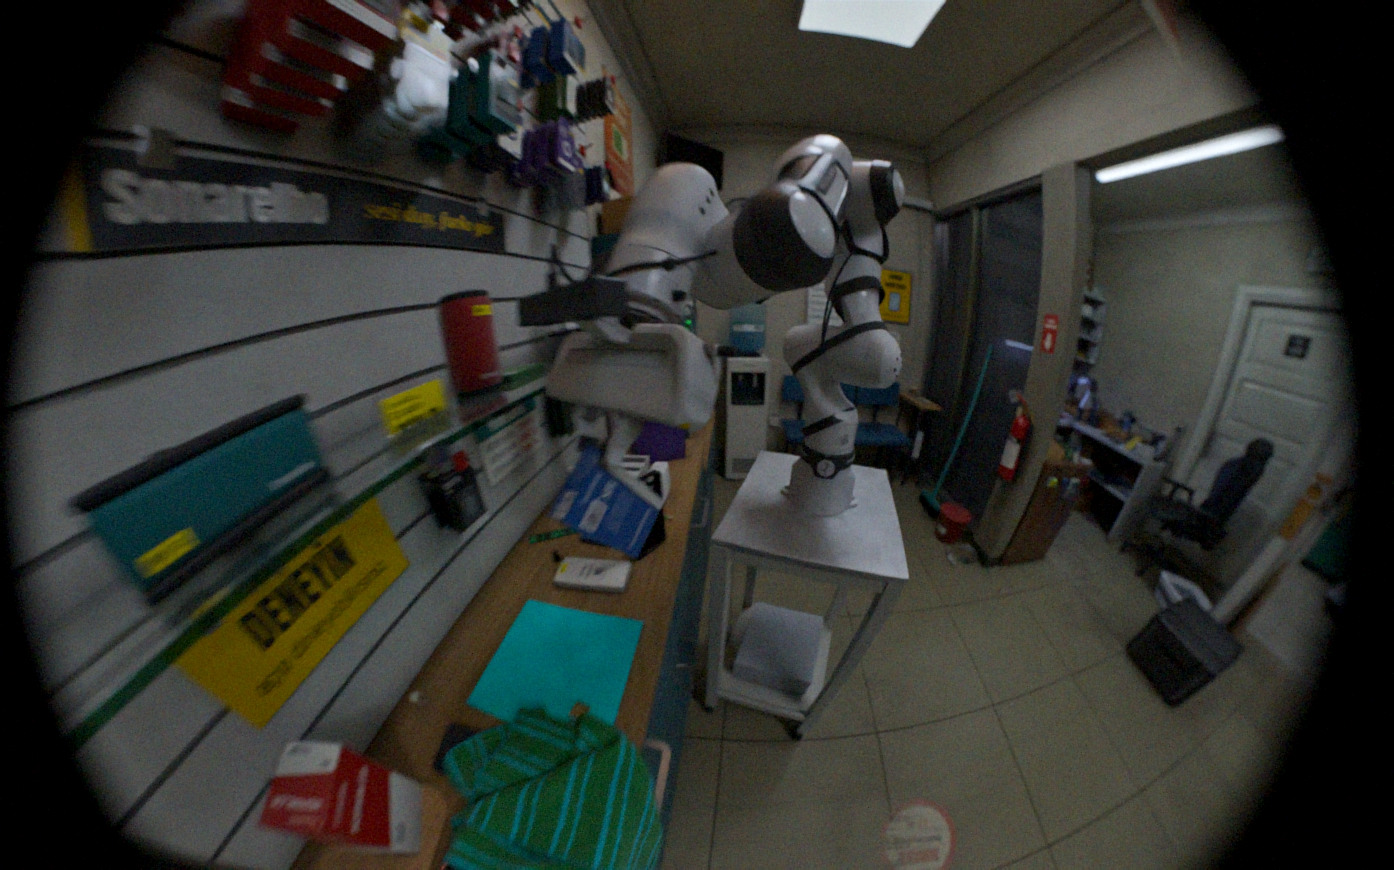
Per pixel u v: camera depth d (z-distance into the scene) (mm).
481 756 235
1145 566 745
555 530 681
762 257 227
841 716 890
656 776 404
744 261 247
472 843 132
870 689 964
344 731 176
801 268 229
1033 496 1142
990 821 339
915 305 2045
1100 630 695
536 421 703
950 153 1191
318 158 127
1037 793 326
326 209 163
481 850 129
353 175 178
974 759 553
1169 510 668
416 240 308
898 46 552
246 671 94
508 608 476
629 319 303
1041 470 1099
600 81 498
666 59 916
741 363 2175
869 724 830
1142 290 830
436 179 304
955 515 1575
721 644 754
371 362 287
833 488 630
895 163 1557
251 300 118
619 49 758
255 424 96
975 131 882
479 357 338
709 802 667
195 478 55
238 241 85
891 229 1825
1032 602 1052
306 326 191
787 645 934
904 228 1793
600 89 511
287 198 115
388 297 293
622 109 972
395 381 337
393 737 226
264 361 146
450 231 366
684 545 638
